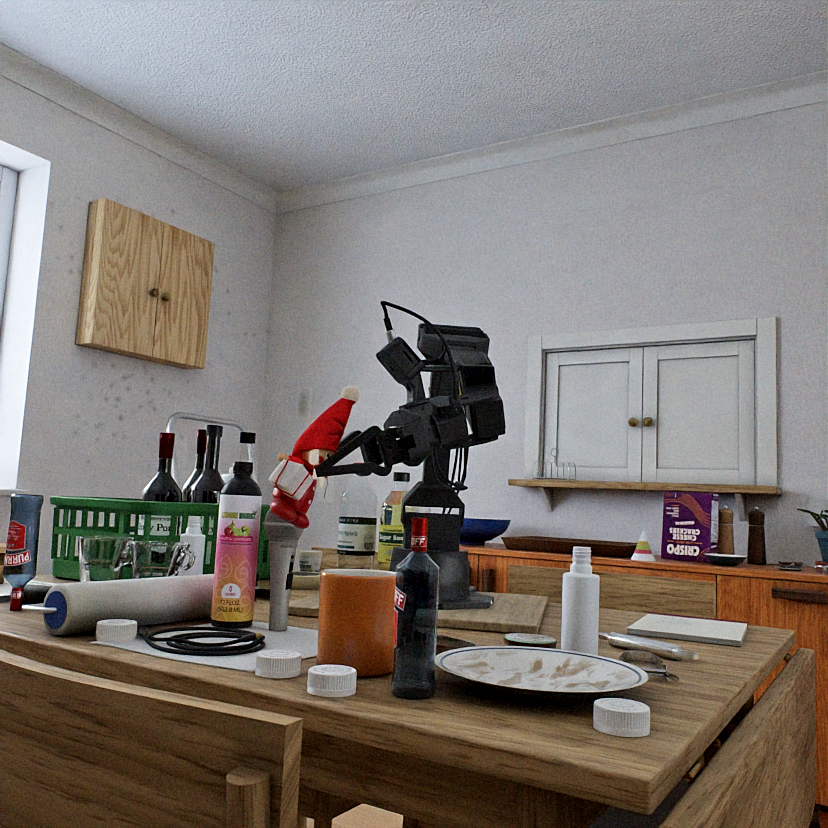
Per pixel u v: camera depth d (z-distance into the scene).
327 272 3.666
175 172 3.346
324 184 3.658
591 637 0.858
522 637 0.899
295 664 0.733
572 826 0.586
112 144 3.076
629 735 0.586
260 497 1.007
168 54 2.645
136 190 3.170
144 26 2.492
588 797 0.517
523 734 0.581
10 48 2.648
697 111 2.805
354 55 2.598
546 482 2.821
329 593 0.753
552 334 3.006
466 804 0.635
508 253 3.168
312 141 3.239
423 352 1.145
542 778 0.534
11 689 0.521
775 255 2.628
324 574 0.762
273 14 2.398
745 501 2.575
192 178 3.427
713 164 2.776
